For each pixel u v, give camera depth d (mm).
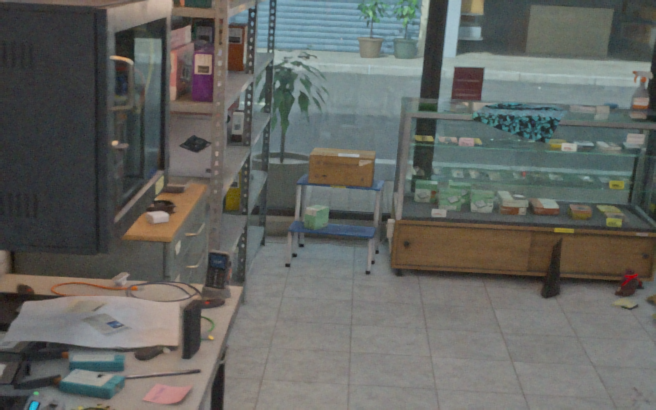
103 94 1649
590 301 4573
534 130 4517
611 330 4221
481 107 4697
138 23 1837
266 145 5044
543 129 4513
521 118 4505
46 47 1625
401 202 4659
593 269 4754
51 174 1694
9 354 2032
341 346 3915
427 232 4710
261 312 4242
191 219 2928
